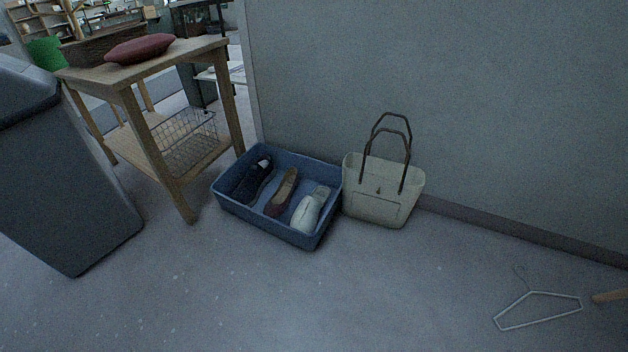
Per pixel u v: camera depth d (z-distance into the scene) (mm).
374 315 591
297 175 981
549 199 586
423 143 733
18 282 587
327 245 797
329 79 768
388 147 811
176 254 757
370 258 745
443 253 728
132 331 529
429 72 597
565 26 356
